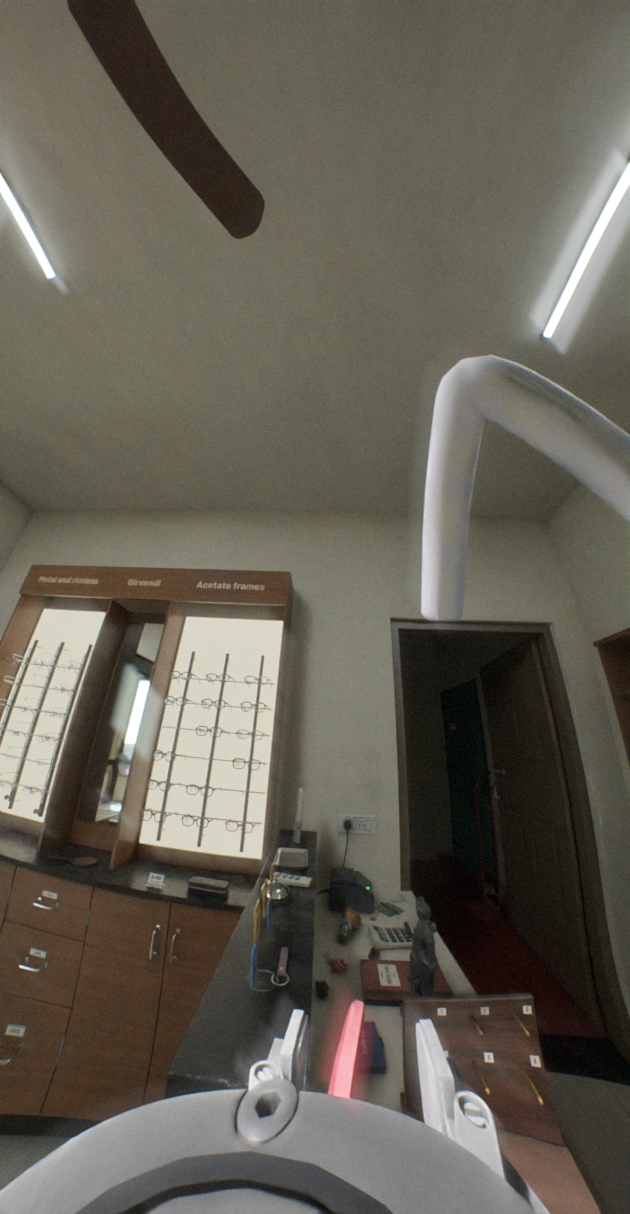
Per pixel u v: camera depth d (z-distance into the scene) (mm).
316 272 1050
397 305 1135
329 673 1773
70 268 1005
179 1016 847
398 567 2088
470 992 620
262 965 471
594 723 1585
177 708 1648
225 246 978
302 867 913
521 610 1920
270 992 406
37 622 1904
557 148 690
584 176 727
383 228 913
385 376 1407
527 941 1665
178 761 1525
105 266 1012
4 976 880
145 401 1563
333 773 1534
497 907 2102
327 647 1844
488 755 2896
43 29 604
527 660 2014
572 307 1046
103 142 719
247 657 1775
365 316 1181
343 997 622
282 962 474
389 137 707
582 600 1868
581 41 584
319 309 1168
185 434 1755
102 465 1979
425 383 1421
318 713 1673
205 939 970
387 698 1700
